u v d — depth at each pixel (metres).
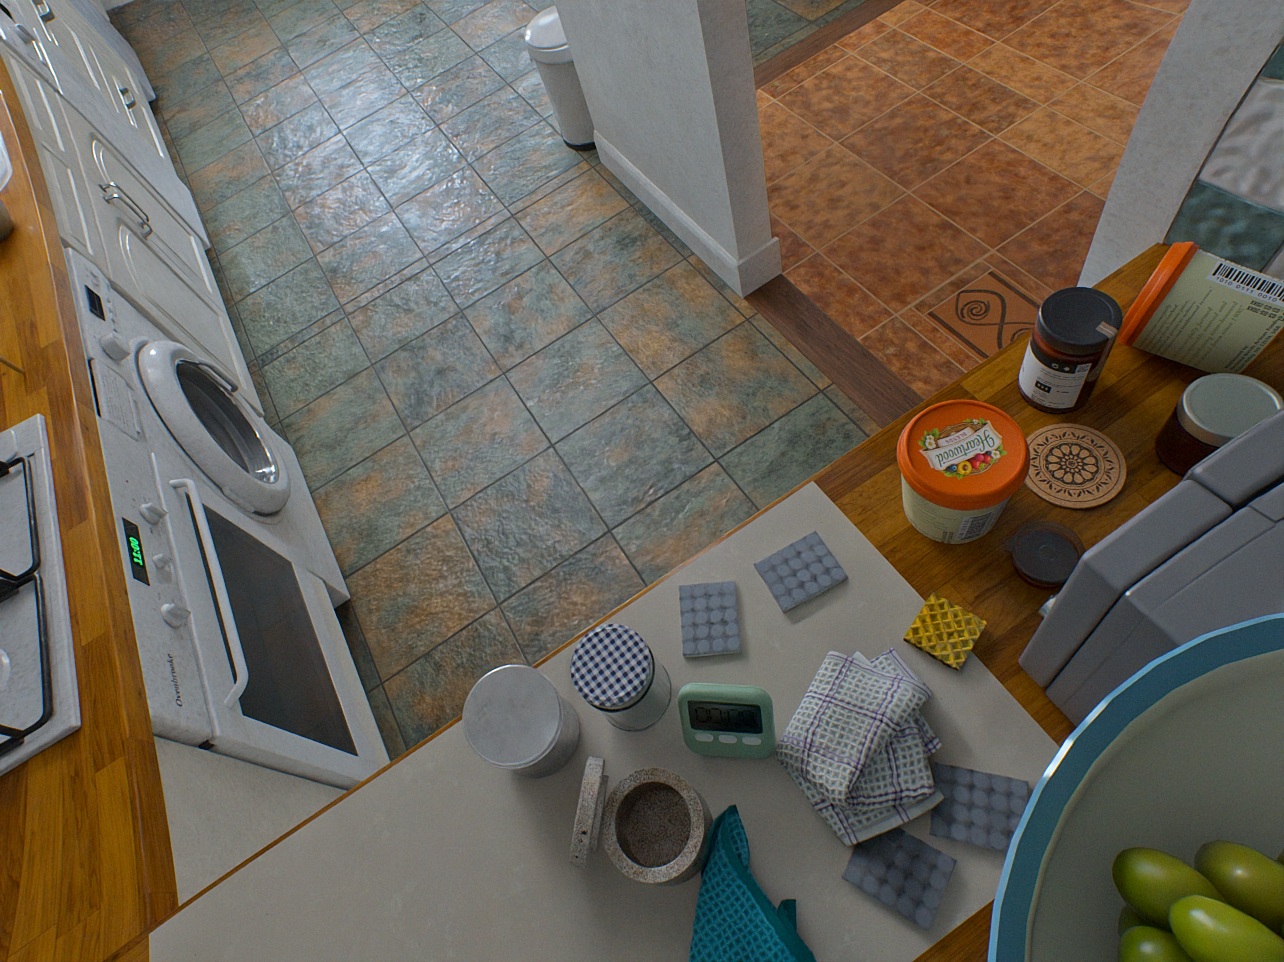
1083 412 0.818
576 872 0.705
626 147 2.413
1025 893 0.206
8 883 0.838
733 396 2.050
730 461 1.949
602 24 2.018
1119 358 0.840
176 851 0.885
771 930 0.627
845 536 0.809
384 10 3.676
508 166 2.805
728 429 2.000
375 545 2.077
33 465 1.164
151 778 0.885
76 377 1.285
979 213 2.170
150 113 3.303
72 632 0.992
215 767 1.037
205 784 0.997
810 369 2.035
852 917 0.638
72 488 1.132
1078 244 2.036
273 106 3.453
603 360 2.225
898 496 0.819
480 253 2.595
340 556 2.086
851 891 0.647
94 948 0.780
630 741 0.754
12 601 1.031
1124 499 0.761
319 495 2.215
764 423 1.983
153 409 1.548
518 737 0.673
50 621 0.998
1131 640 0.500
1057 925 0.223
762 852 0.678
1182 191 0.843
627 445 2.050
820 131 2.503
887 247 2.186
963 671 0.715
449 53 3.319
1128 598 0.477
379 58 3.445
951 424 0.724
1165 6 2.406
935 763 0.675
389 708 1.824
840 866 0.659
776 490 1.876
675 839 0.689
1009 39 2.515
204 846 0.929
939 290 2.067
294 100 3.435
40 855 0.844
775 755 0.701
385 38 3.529
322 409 2.391
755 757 0.710
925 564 0.775
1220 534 0.482
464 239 2.653
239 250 2.938
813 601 0.782
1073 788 0.216
